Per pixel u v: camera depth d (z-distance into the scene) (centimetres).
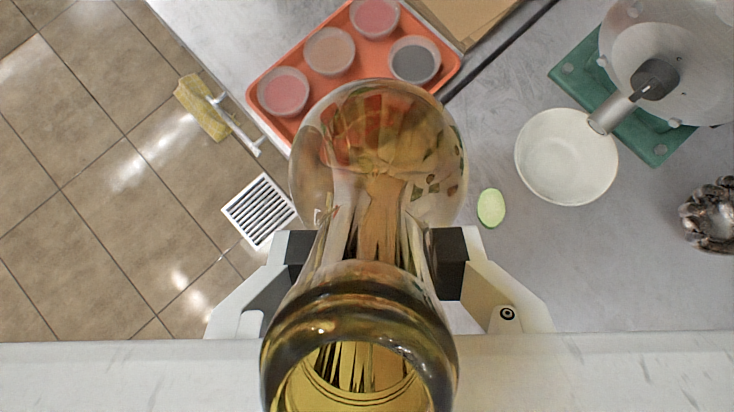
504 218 65.3
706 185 56.7
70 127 168.1
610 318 61.7
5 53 176.1
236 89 72.8
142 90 169.9
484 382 8.9
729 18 39.5
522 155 64.6
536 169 65.6
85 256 157.3
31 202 162.5
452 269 13.1
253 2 76.0
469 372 9.1
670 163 65.9
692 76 45.2
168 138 165.3
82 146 166.2
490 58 73.5
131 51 173.7
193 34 75.3
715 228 59.8
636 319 61.6
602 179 61.4
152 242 157.3
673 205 64.6
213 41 74.8
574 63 68.2
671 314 61.5
